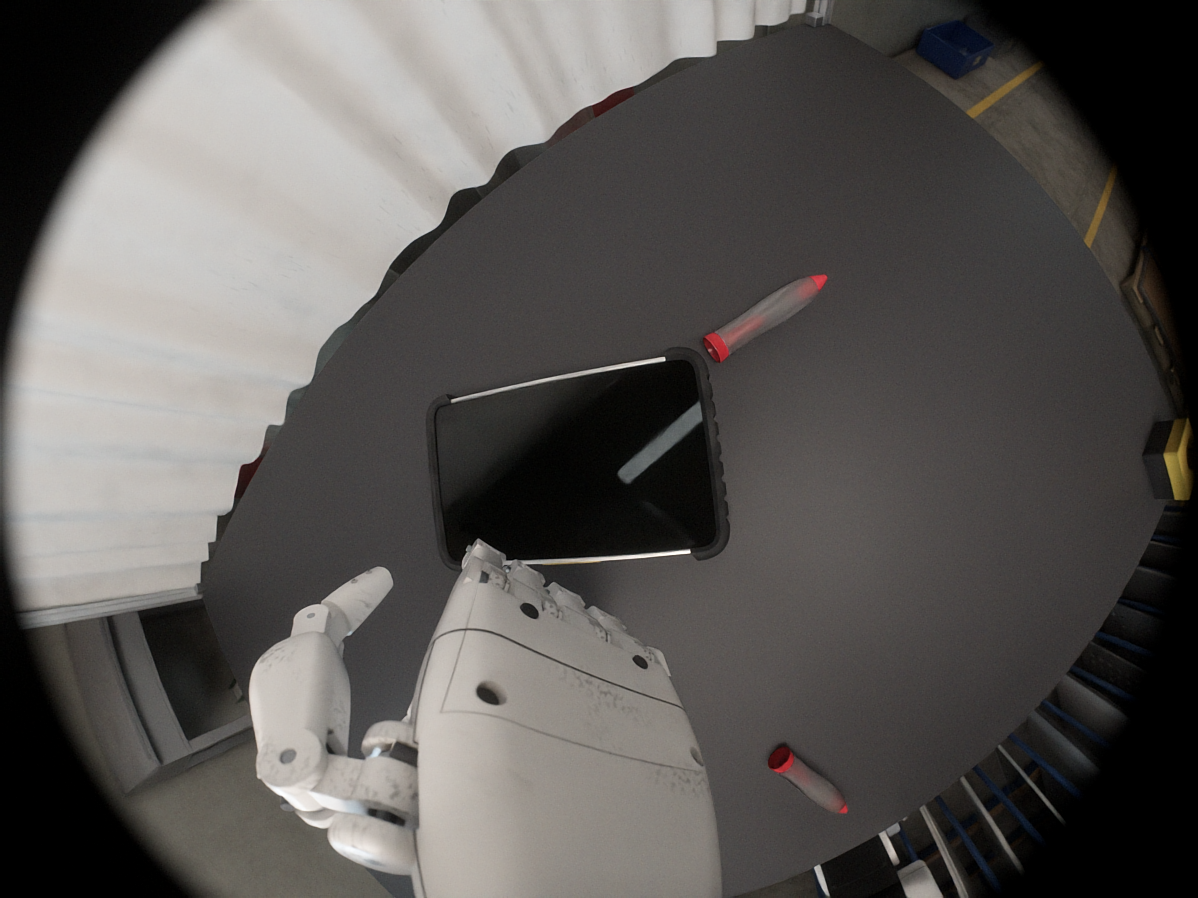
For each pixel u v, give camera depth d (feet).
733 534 0.852
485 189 2.098
